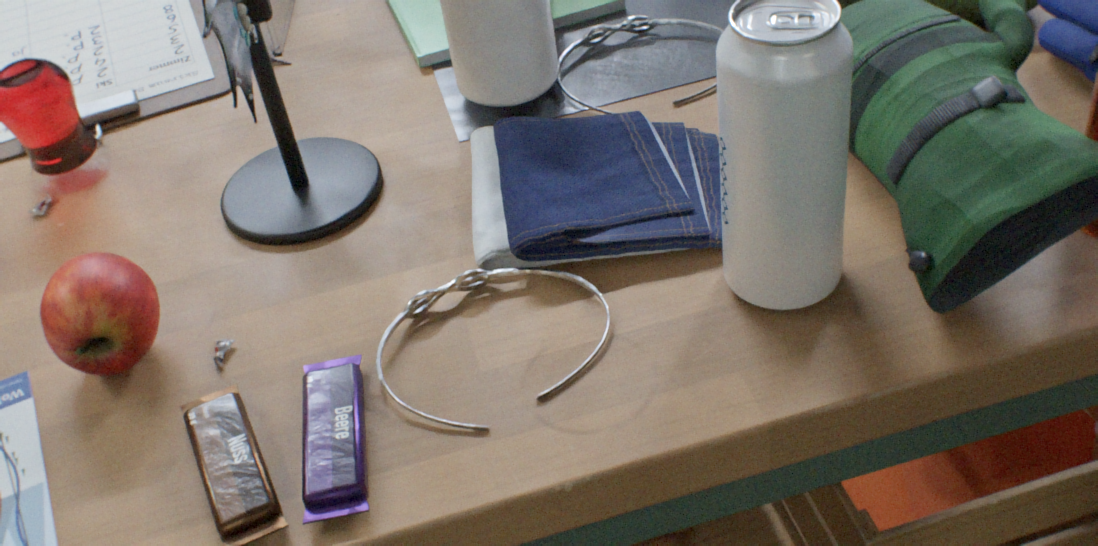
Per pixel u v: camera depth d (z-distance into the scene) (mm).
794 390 618
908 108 667
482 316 691
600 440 610
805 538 1182
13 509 623
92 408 674
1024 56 680
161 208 812
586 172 752
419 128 846
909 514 1205
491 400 640
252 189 801
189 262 764
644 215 714
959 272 653
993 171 616
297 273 741
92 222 810
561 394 637
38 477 638
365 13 984
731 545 1220
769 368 632
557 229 700
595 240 700
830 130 583
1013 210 598
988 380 625
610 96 844
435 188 790
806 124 574
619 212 718
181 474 628
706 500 729
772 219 614
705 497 727
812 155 588
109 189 838
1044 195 597
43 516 617
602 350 658
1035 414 761
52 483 635
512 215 719
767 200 607
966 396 629
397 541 584
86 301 647
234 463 611
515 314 688
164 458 639
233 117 888
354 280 729
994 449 1257
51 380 696
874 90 694
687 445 600
